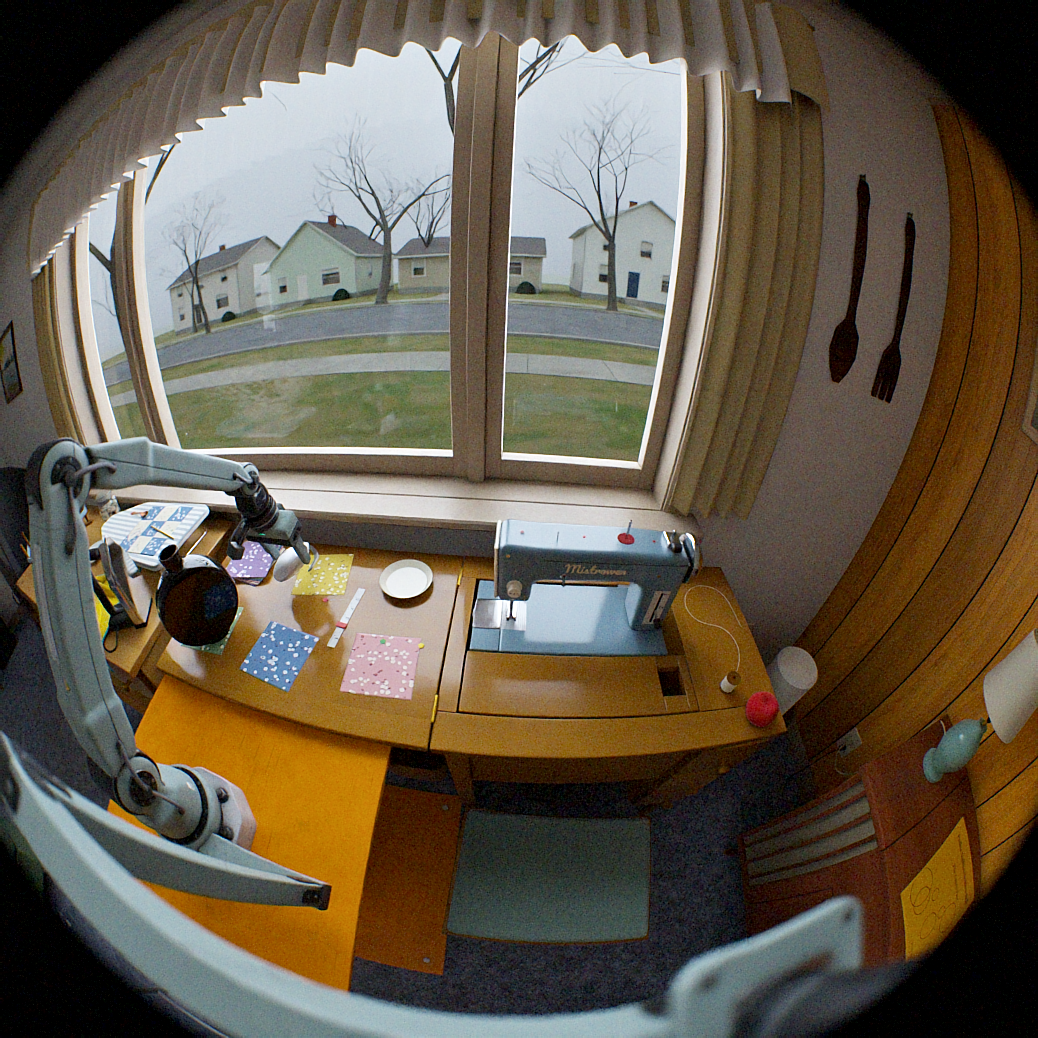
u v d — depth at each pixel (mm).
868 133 233
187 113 222
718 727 517
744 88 257
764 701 506
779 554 948
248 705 500
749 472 763
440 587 768
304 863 327
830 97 214
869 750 663
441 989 443
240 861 250
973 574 427
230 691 511
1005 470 317
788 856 497
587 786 1058
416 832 891
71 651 160
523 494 904
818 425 711
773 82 219
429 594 751
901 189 291
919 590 630
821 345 601
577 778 611
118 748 184
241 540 535
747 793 958
